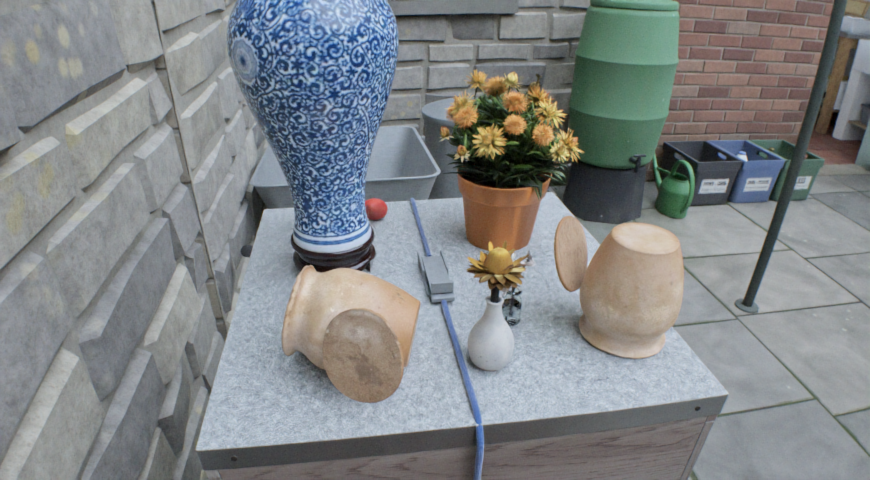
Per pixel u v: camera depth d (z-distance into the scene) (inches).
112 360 29.64
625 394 19.30
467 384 19.58
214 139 55.60
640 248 19.24
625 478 21.10
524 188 26.11
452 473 19.52
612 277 19.82
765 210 112.45
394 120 112.75
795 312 79.24
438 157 100.98
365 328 17.22
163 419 37.56
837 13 57.42
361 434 17.93
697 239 100.91
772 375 67.22
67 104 27.13
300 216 24.98
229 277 55.11
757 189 113.90
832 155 146.70
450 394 19.50
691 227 105.42
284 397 19.50
